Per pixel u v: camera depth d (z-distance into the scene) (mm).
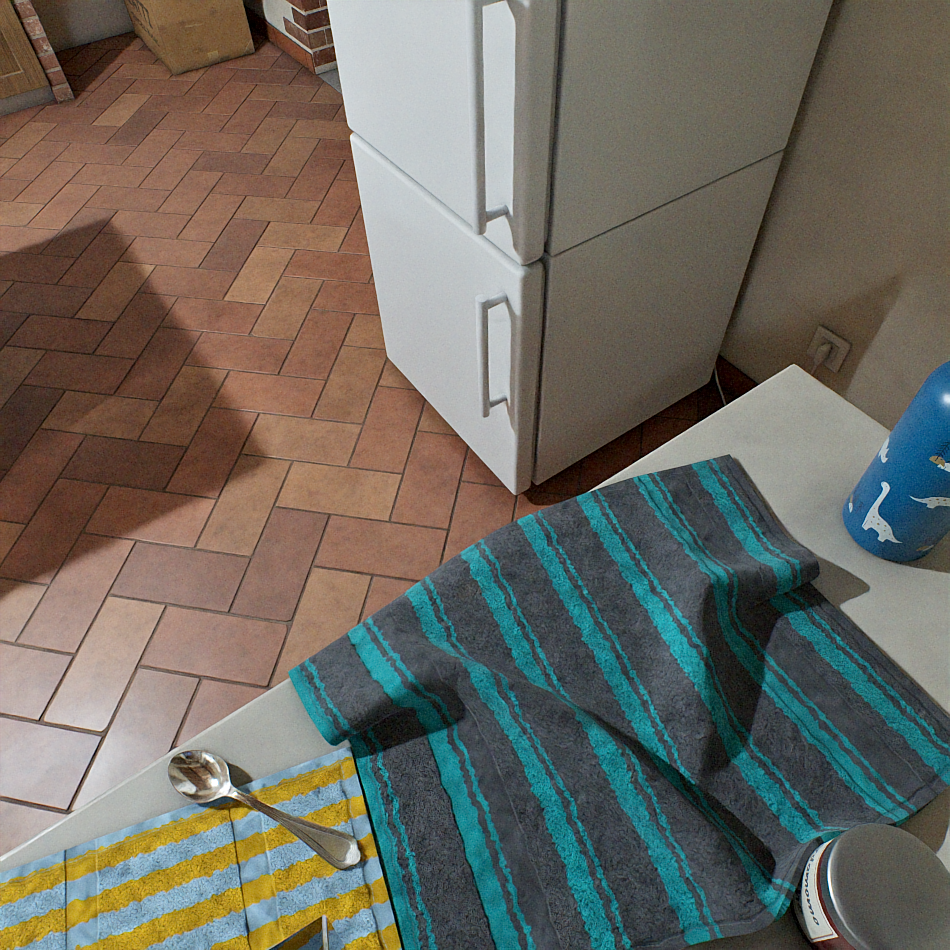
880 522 544
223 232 2438
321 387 1966
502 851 444
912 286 1350
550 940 415
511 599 552
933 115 1178
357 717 481
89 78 3224
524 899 428
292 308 2179
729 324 1798
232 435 1867
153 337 2118
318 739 494
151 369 2030
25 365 2057
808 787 462
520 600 551
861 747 477
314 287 2239
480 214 1075
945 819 452
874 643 526
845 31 1230
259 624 1533
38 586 1605
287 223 2460
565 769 462
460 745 485
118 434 1882
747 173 1355
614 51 975
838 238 1432
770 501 606
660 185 1225
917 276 1333
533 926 419
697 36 1047
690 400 1899
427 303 1550
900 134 1236
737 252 1528
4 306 2226
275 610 1552
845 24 1225
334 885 435
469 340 1459
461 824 455
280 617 1541
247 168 2693
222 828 457
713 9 1031
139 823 460
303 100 3023
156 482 1778
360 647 524
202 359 2049
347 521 1690
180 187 2624
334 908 428
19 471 1812
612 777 446
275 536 1670
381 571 1604
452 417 1761
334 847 445
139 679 1464
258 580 1599
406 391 1948
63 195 2616
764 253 1602
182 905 431
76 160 2770
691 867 425
